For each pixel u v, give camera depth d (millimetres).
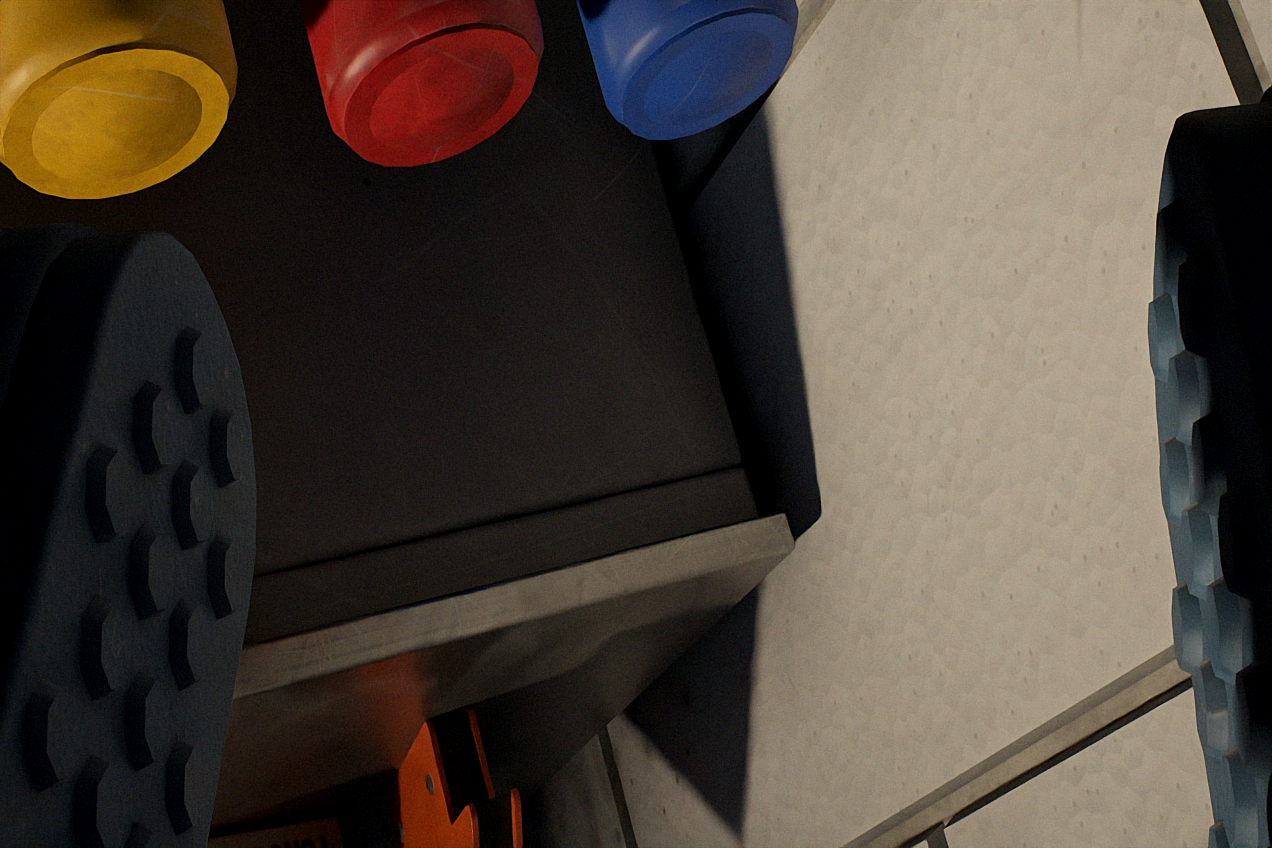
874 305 532
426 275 551
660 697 676
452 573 519
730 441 583
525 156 585
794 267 567
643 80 463
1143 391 440
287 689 472
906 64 507
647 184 605
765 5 459
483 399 545
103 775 61
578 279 578
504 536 531
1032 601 484
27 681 58
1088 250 451
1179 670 448
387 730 556
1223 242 57
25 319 65
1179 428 63
